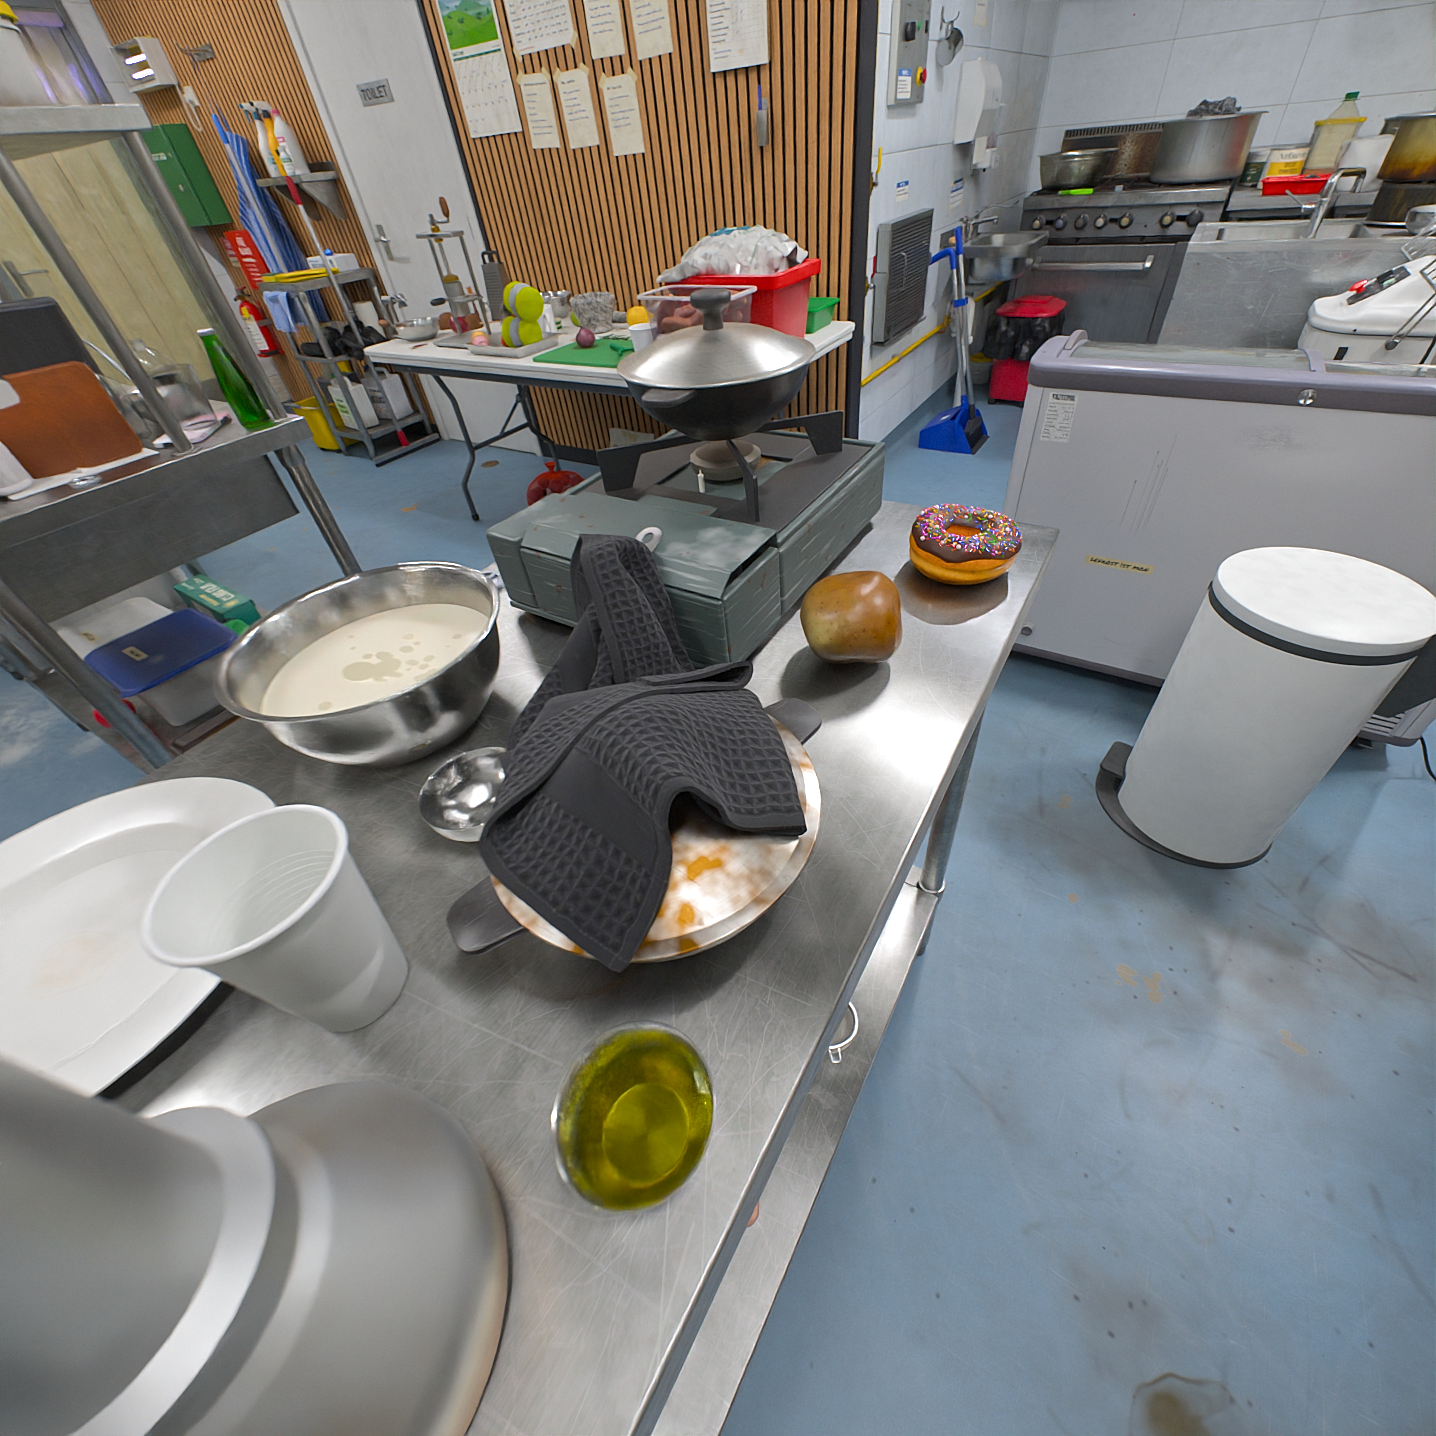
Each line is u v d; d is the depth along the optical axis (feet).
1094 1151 3.271
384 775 1.582
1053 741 5.419
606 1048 0.954
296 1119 0.725
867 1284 2.963
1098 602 5.293
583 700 1.297
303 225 11.414
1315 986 3.783
